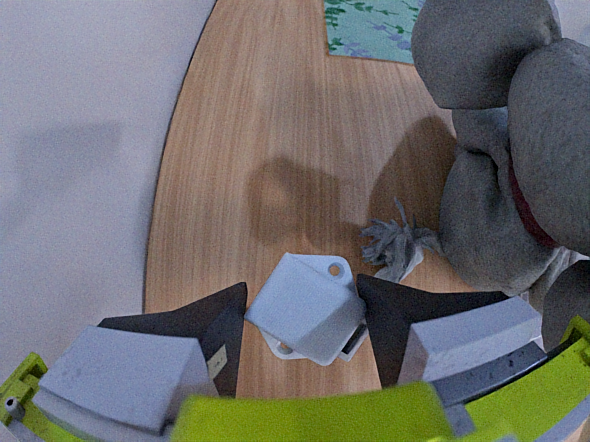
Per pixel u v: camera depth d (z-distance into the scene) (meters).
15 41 0.055
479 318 0.051
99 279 0.167
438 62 0.106
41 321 0.100
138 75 0.197
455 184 0.166
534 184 0.066
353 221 0.204
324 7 0.270
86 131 0.145
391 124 0.223
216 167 0.219
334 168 0.214
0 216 0.075
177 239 0.206
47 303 0.109
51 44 0.085
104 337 0.053
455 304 0.063
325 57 0.245
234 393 0.076
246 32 0.262
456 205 0.164
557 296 0.069
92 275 0.159
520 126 0.070
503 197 0.127
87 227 0.156
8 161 0.078
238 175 0.217
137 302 0.220
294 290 0.099
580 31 0.680
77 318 0.136
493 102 0.096
